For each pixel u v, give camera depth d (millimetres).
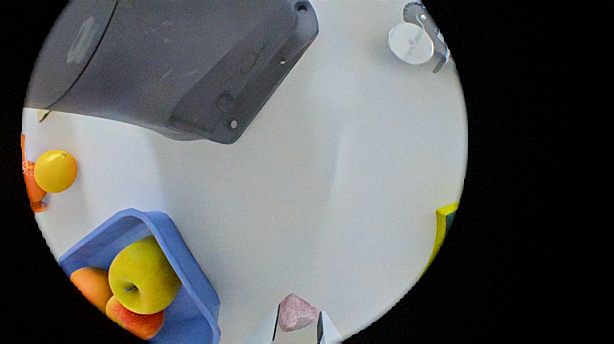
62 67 66
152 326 182
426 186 156
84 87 82
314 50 184
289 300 179
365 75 172
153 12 87
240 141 203
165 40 98
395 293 159
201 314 206
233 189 204
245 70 169
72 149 274
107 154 252
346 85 176
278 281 191
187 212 219
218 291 208
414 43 148
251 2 122
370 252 168
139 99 113
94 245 224
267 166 195
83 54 70
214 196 210
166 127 134
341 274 175
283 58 184
